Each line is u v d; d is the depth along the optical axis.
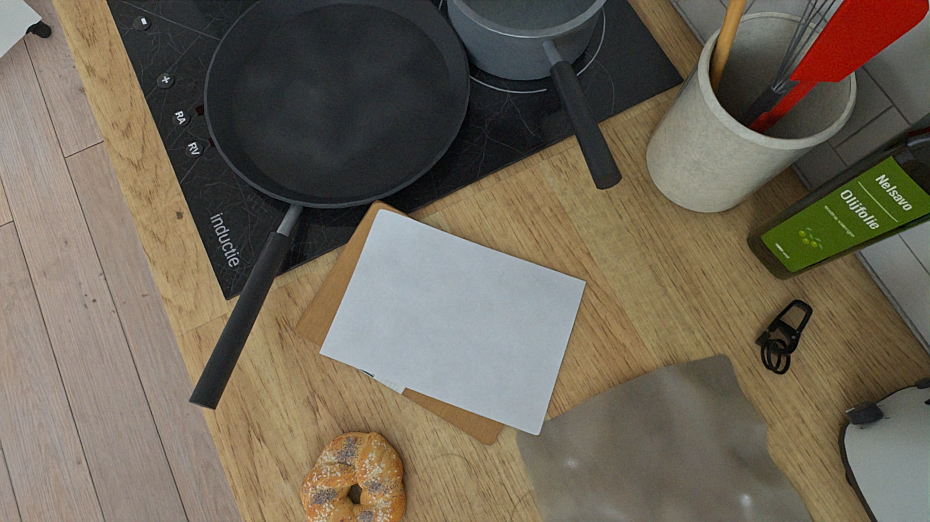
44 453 1.369
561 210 0.549
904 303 0.510
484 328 0.514
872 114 0.452
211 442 1.371
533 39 0.509
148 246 0.544
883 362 0.506
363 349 0.510
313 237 0.539
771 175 0.463
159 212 0.553
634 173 0.559
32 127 1.612
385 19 0.599
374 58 0.586
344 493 0.462
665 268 0.532
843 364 0.506
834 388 0.500
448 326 0.515
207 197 0.551
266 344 0.517
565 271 0.532
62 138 1.601
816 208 0.429
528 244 0.540
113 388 1.409
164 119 0.575
